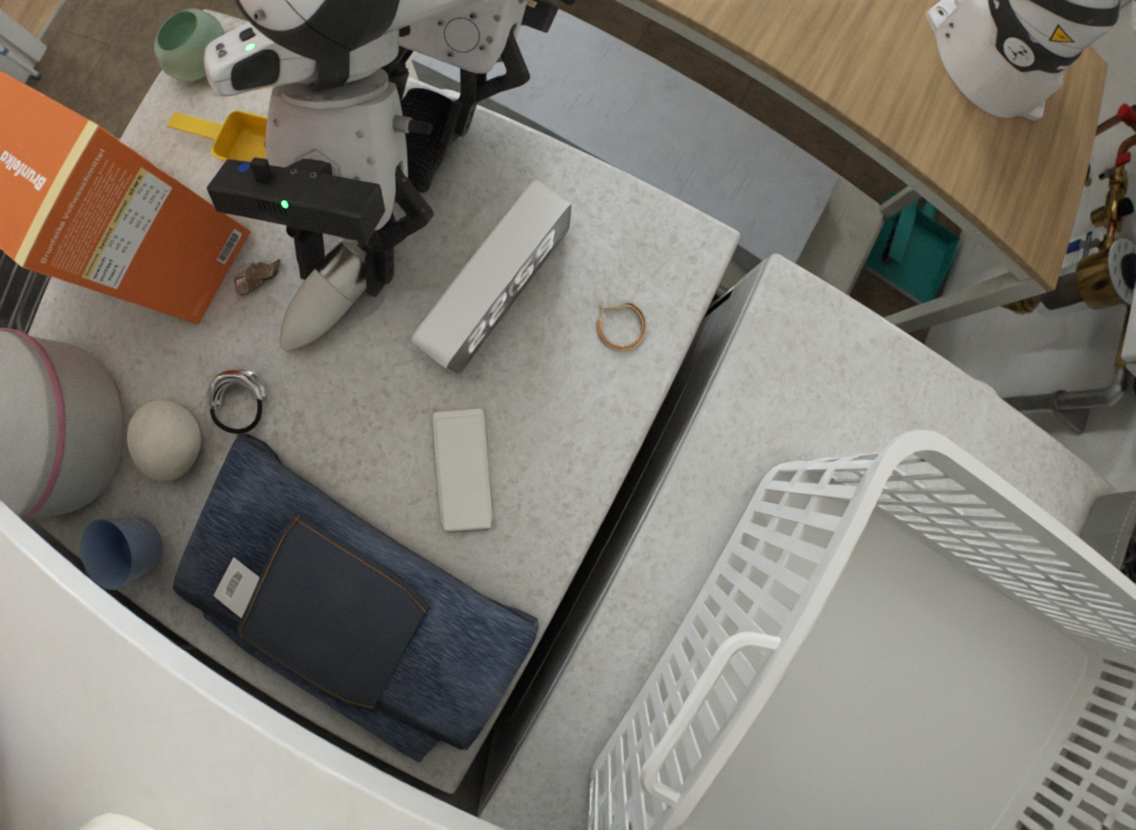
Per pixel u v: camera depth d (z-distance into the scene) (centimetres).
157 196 41.8
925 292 156.8
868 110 63.2
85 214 35.5
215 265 54.5
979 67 58.8
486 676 51.7
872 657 55.4
